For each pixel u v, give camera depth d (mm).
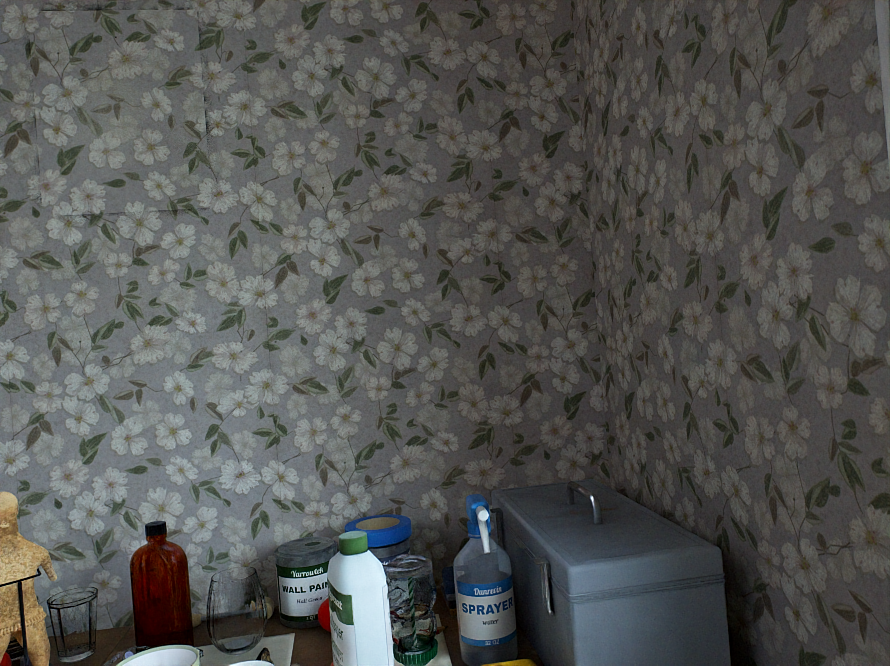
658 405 1134
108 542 1242
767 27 778
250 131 1291
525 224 1366
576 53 1380
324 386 1303
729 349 909
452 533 1333
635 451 1244
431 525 1328
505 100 1364
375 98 1327
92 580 1237
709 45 898
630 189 1176
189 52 1278
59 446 1233
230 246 1282
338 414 1306
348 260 1314
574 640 795
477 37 1358
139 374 1255
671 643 810
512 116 1366
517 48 1370
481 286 1350
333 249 1310
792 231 763
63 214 1241
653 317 1127
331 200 1311
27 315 1229
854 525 702
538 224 1369
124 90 1260
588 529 940
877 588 677
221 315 1278
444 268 1340
